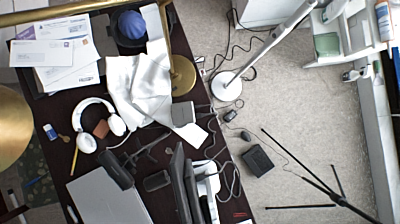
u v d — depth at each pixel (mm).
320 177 1417
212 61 1454
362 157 1421
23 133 261
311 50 1454
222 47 1457
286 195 1413
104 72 671
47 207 1416
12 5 1091
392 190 1274
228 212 675
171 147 685
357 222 1403
